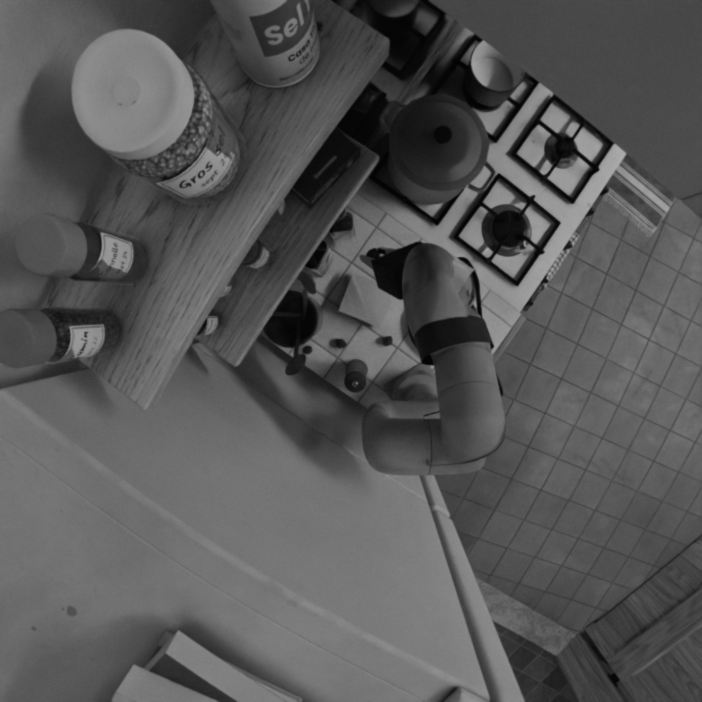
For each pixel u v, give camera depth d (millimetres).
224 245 294
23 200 244
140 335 306
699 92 195
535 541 1992
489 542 1998
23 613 315
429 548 543
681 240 1747
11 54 190
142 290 300
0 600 314
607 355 1842
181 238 294
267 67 247
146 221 292
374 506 564
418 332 478
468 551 2005
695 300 1788
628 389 1862
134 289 300
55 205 271
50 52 204
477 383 439
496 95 810
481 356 461
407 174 766
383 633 323
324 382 1074
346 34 269
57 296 302
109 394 386
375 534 488
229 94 277
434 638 356
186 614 310
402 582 420
